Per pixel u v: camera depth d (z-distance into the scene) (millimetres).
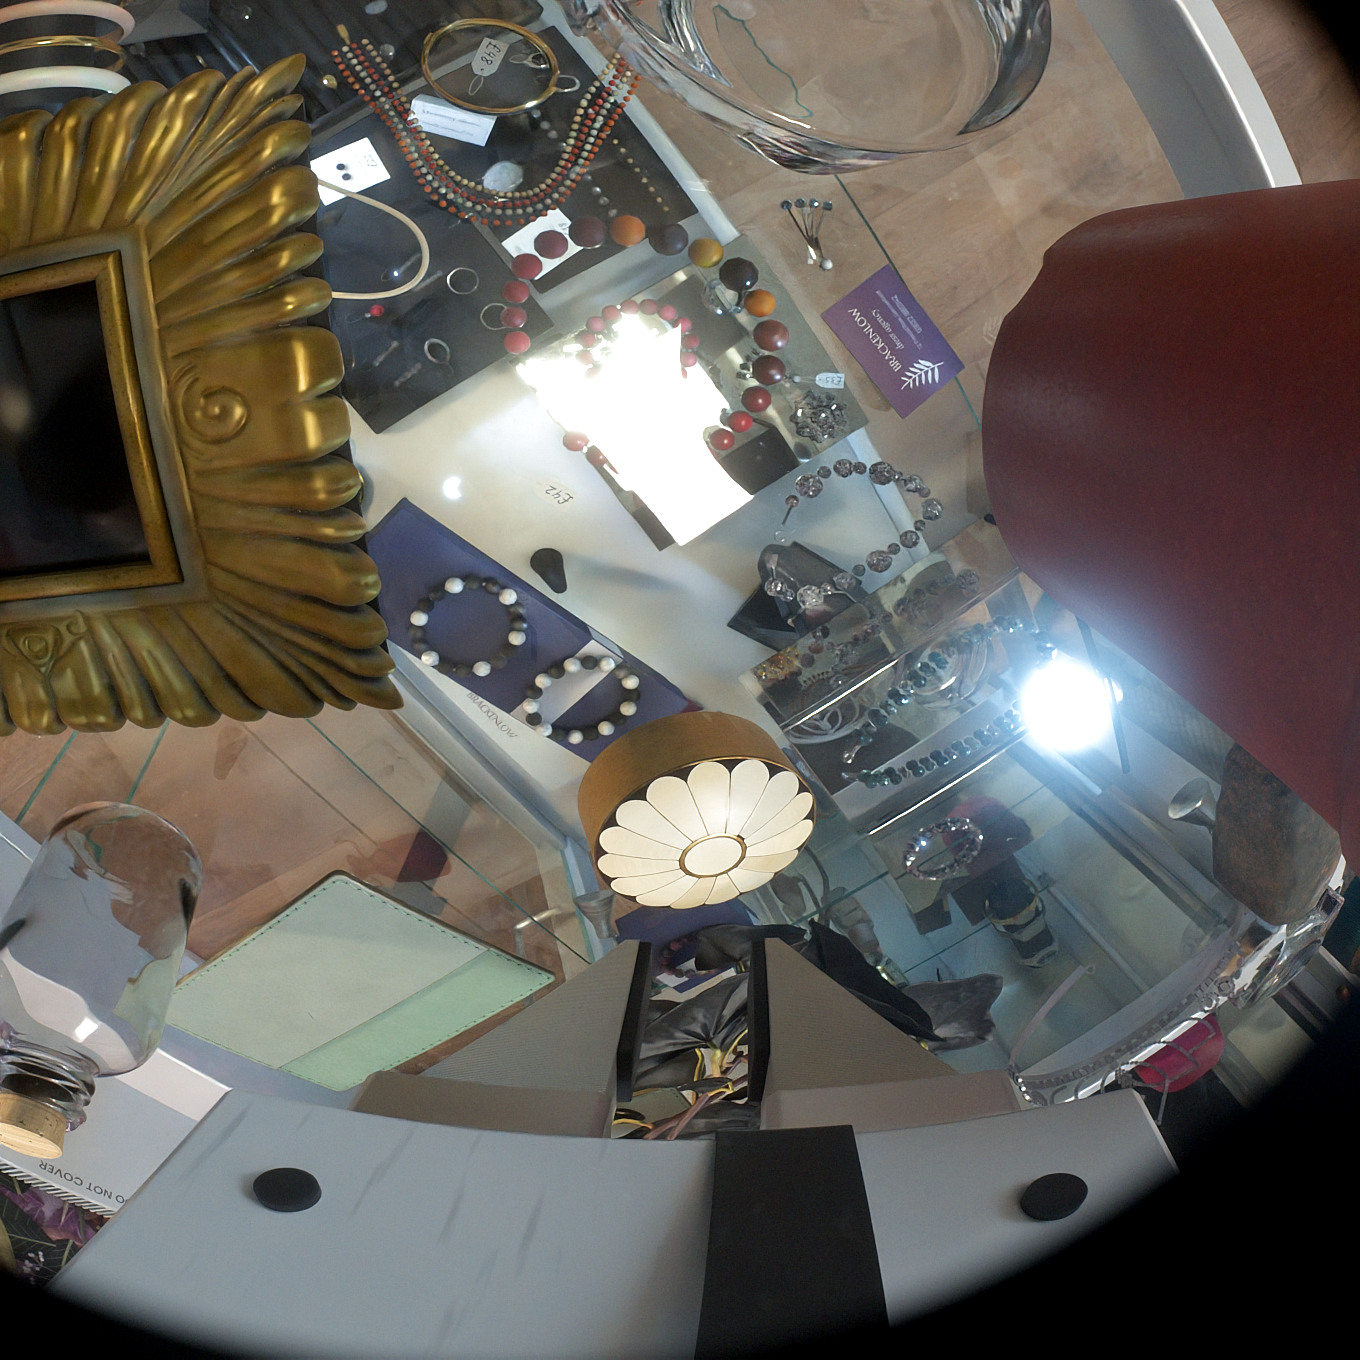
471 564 432
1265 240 94
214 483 148
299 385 141
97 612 154
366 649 164
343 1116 68
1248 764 213
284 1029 214
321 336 142
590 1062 90
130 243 134
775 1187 51
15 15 231
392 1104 79
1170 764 487
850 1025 91
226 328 139
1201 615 107
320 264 147
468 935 207
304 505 149
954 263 1059
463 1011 218
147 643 156
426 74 376
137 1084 225
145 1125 816
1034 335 153
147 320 139
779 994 103
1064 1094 329
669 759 174
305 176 133
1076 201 1042
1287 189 99
